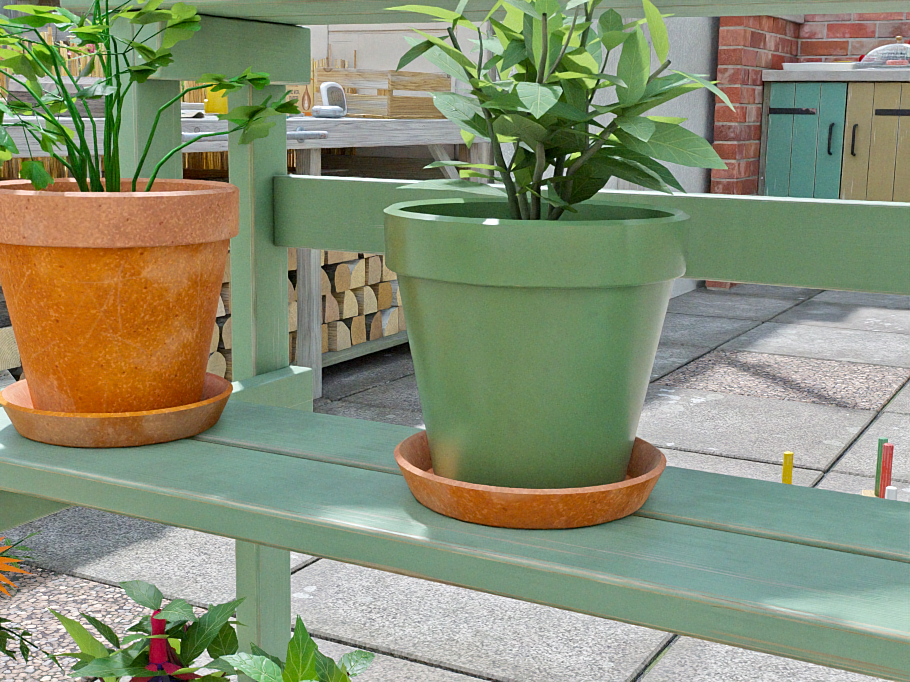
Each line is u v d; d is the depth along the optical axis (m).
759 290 5.225
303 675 0.458
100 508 0.579
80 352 0.614
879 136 5.128
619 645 1.727
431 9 0.485
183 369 0.640
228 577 1.953
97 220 0.588
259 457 0.610
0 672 1.617
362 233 0.852
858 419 3.035
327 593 1.894
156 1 0.574
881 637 0.417
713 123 5.271
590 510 0.509
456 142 3.594
